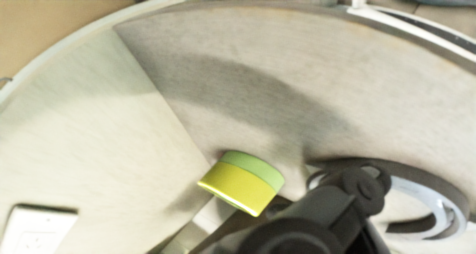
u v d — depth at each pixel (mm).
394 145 54
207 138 215
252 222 265
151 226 369
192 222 596
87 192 168
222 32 53
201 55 75
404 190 58
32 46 402
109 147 157
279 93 76
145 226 344
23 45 360
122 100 132
